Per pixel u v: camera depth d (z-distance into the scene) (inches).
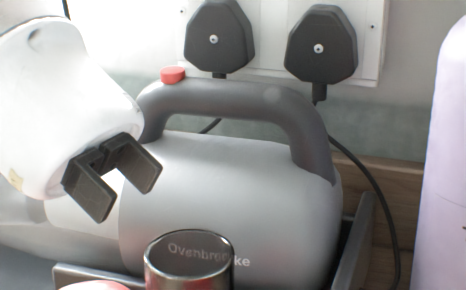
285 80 21.26
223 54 18.99
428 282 16.78
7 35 11.97
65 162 12.10
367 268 20.25
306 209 16.46
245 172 16.97
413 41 19.61
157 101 17.50
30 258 20.74
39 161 11.66
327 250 17.08
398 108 20.52
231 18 18.51
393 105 20.53
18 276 19.92
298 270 16.63
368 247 19.65
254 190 16.69
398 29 19.61
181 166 17.41
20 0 12.53
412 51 19.73
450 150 15.26
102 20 22.37
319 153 16.82
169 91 17.34
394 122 20.73
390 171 20.58
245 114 16.92
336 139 21.52
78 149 11.91
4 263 20.51
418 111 20.37
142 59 22.49
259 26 19.24
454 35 14.86
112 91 12.85
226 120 22.44
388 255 21.28
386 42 19.86
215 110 17.12
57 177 12.29
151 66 22.49
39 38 12.64
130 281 17.46
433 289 16.70
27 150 11.68
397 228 21.25
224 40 18.81
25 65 12.24
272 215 16.47
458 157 15.14
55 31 12.81
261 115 16.79
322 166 16.95
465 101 14.62
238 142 18.06
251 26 19.15
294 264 16.52
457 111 14.85
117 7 22.02
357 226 18.30
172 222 17.06
